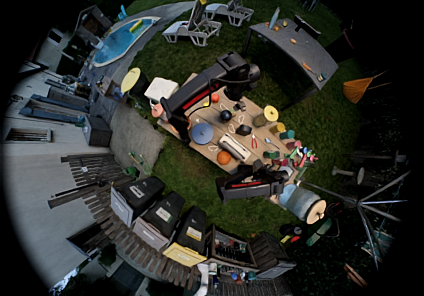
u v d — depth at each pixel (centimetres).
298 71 92.3
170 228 80.6
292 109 107.8
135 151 160.3
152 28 116.5
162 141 143.2
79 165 77.0
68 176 71.9
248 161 60.1
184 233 84.5
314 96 92.3
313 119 101.8
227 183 36.1
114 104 160.0
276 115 37.0
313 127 103.5
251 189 26.4
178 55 125.6
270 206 135.3
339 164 93.2
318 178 112.3
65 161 56.8
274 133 55.1
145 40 126.4
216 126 60.7
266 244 106.8
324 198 108.6
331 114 88.6
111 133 168.9
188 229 93.5
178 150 146.8
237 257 115.0
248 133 49.4
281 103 111.7
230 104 57.4
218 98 53.5
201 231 100.6
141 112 145.9
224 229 152.9
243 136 58.8
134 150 160.5
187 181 148.5
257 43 95.9
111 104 161.9
